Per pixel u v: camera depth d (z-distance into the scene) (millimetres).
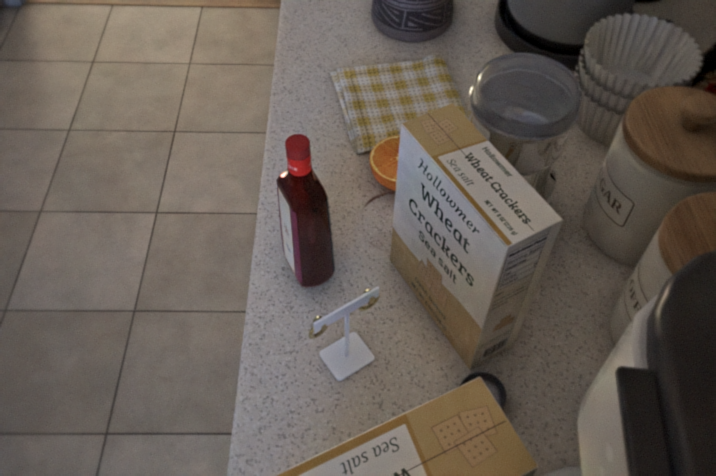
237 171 2007
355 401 622
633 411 274
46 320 1706
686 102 610
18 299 1740
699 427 262
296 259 654
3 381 1610
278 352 650
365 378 636
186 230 1877
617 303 656
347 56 905
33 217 1894
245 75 2255
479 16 961
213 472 1494
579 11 843
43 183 1966
